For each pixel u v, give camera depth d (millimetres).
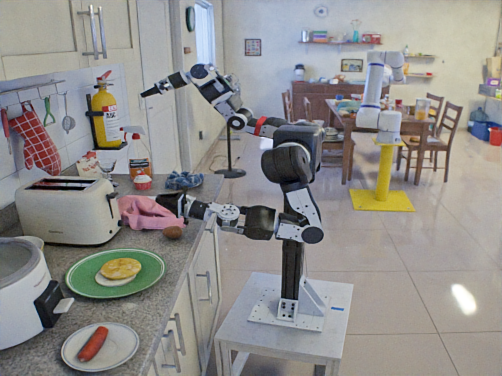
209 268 1679
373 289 2242
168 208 1091
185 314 1234
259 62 6083
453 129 3708
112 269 954
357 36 5679
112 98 1777
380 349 1772
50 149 1291
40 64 863
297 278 1327
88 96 1784
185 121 3781
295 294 1360
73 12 989
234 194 3691
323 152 4978
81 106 1734
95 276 948
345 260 2561
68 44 994
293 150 980
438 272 2386
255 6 5709
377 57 3148
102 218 1084
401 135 4183
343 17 5706
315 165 1108
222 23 5846
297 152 975
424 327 1905
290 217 1067
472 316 1964
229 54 6052
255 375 1640
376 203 3424
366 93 3207
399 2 5551
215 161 4695
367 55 3175
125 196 1420
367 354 1745
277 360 1726
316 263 2533
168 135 3507
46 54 884
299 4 5661
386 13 5636
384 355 1733
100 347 699
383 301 2130
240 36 5921
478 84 6006
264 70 6134
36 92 1381
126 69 2239
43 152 1268
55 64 927
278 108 6392
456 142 5569
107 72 1815
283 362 1713
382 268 2455
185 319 1233
